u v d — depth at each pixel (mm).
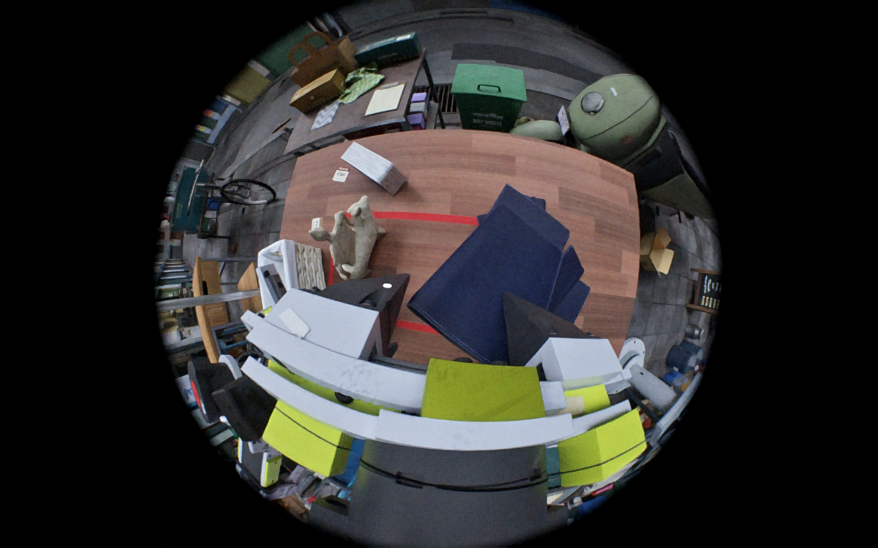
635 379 677
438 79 1098
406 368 63
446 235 398
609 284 329
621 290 321
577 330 76
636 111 190
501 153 366
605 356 55
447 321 110
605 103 289
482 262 139
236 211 1761
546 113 965
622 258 318
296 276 348
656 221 808
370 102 443
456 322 111
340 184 444
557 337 67
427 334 415
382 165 325
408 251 415
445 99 1278
